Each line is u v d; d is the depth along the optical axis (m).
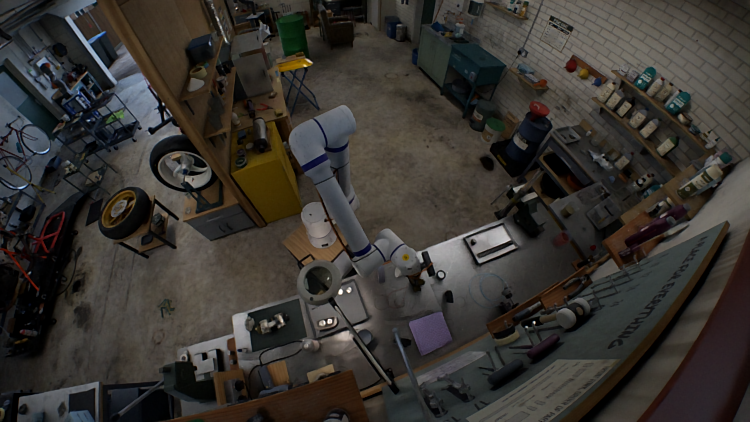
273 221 2.618
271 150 1.955
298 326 1.242
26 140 2.697
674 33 1.148
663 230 0.686
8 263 1.454
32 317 1.618
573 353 0.393
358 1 5.862
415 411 0.520
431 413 0.466
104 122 3.026
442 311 1.297
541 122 2.564
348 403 0.524
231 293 2.181
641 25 1.358
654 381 0.212
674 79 1.286
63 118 2.654
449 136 3.397
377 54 4.863
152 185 2.908
